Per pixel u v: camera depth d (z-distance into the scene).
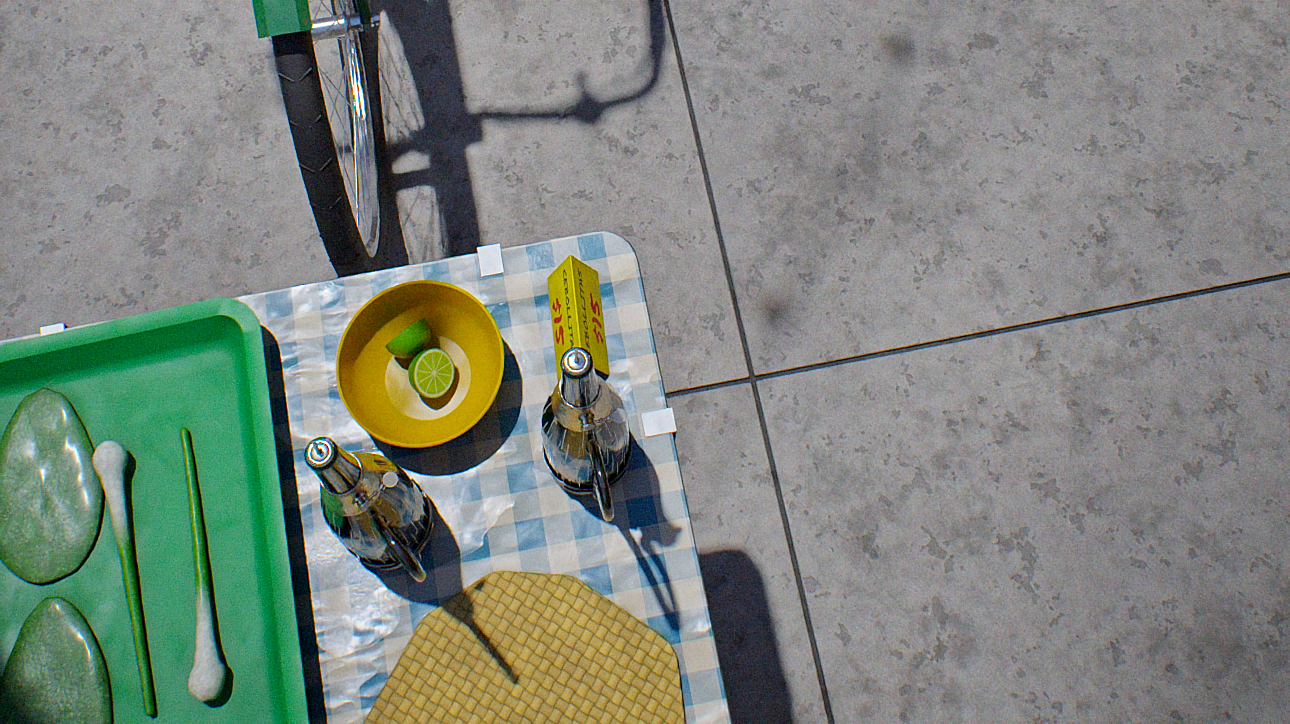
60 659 1.125
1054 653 1.862
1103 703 1.837
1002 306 2.058
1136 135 2.171
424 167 2.147
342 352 1.189
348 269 1.696
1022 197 2.129
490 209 2.119
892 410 1.995
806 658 1.859
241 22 2.249
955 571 1.905
